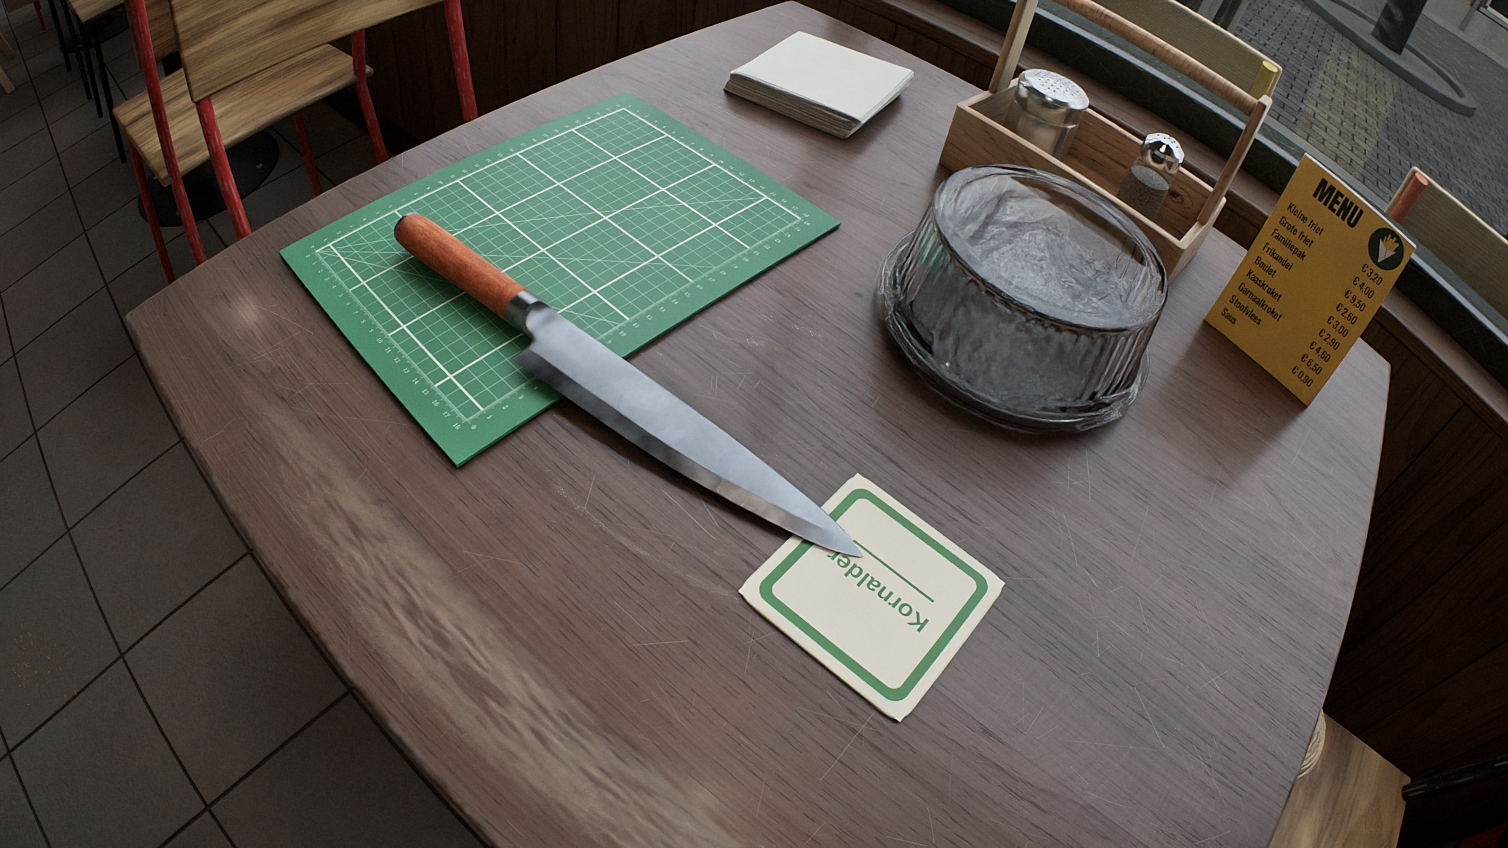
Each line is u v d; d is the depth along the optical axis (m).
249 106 1.059
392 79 1.578
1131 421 0.459
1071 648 0.360
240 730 0.929
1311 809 0.568
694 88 0.635
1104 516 0.412
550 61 1.192
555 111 0.591
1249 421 0.475
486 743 0.302
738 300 0.479
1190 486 0.433
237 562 1.089
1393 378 0.597
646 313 0.458
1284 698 0.349
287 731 0.946
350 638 0.320
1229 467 0.446
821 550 0.377
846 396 0.442
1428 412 0.579
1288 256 0.472
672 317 0.459
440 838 0.900
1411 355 0.571
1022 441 0.438
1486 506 0.559
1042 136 0.564
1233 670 0.358
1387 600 0.703
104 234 1.509
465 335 0.432
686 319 0.462
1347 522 0.431
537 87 1.253
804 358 0.456
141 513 1.103
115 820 0.782
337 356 0.416
